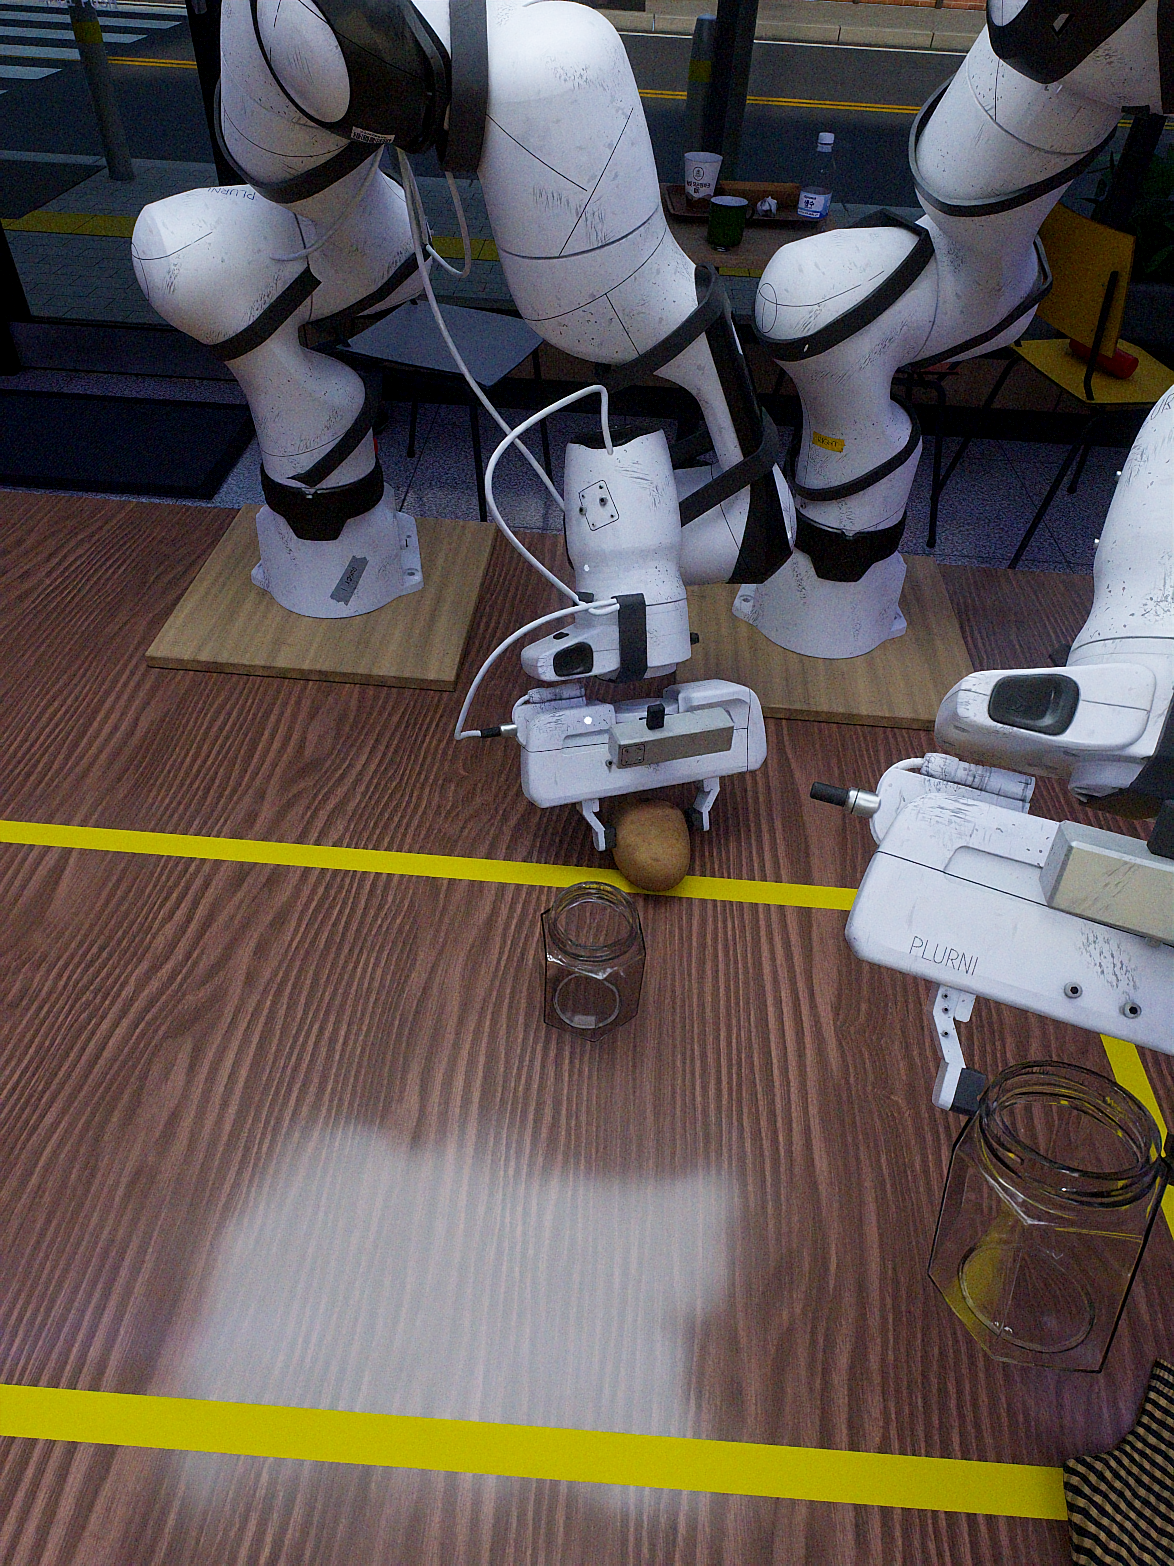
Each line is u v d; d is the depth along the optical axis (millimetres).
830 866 843
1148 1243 624
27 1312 567
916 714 971
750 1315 583
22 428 2975
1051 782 932
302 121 672
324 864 819
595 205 585
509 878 817
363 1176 632
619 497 708
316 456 937
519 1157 646
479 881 814
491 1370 556
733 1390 554
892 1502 520
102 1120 652
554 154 564
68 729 925
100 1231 601
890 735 971
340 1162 638
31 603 1067
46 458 2845
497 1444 531
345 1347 561
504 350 2434
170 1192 620
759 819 880
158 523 1198
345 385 922
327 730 940
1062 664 440
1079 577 1202
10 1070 674
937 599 1123
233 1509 505
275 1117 658
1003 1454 538
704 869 834
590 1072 693
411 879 812
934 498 2625
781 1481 524
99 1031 699
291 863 818
